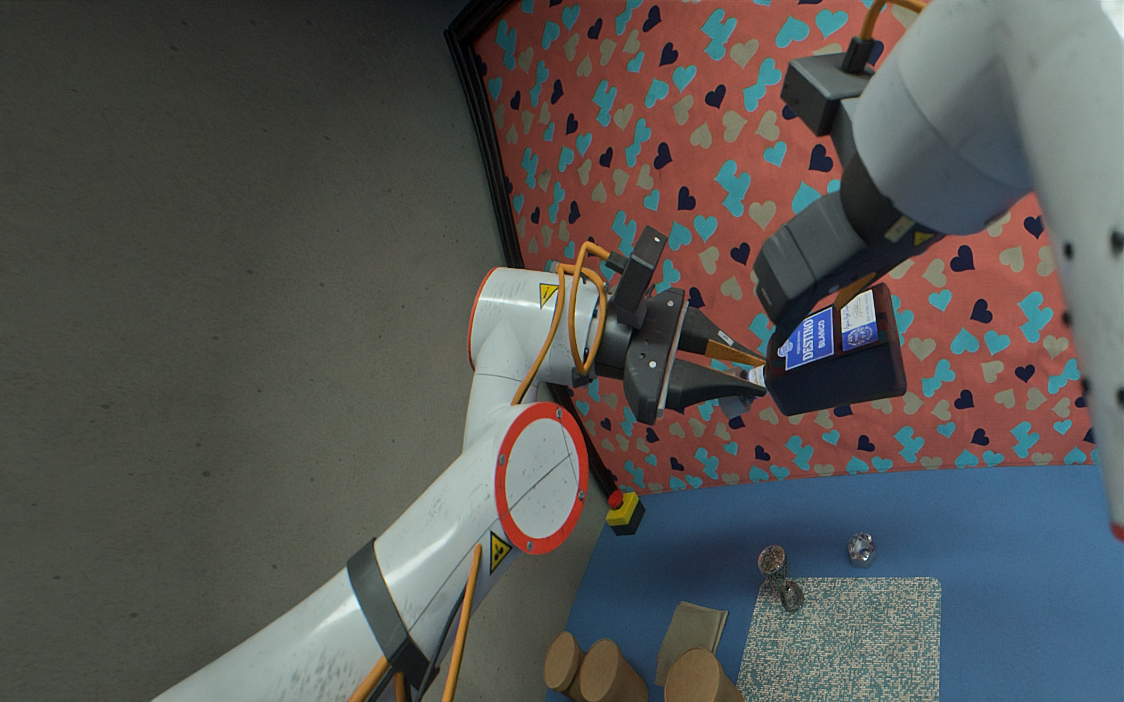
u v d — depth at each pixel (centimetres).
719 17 23.6
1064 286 9.4
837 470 83.4
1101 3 5.2
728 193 43.7
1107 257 7.5
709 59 28.1
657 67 24.8
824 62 13.1
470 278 21.2
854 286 26.3
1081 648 64.7
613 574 66.8
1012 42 7.2
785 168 43.6
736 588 67.6
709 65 28.8
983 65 8.4
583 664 45.1
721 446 74.9
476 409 12.3
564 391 55.1
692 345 29.7
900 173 12.2
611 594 64.0
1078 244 8.0
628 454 71.3
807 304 17.6
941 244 55.4
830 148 43.1
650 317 25.3
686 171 39.1
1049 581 71.6
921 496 81.6
